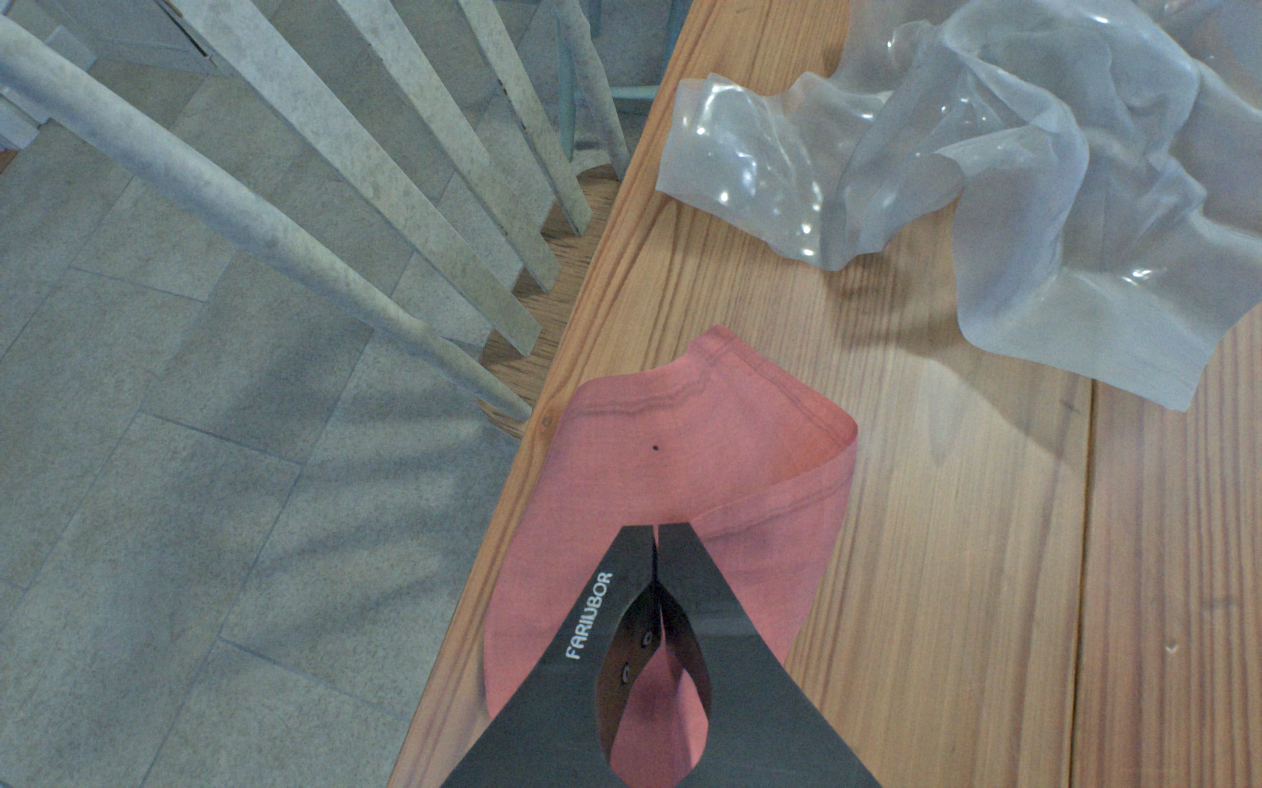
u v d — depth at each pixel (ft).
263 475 3.718
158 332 4.267
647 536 0.567
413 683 3.134
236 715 3.199
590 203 2.295
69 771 3.211
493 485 3.482
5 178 5.148
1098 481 0.744
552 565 0.685
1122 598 0.694
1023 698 0.671
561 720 0.424
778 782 0.372
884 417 0.812
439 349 1.540
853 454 0.735
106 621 3.502
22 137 5.224
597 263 0.971
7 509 3.887
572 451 0.687
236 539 3.582
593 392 0.672
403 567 3.374
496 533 0.827
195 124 5.064
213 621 3.411
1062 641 0.686
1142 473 0.741
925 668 0.695
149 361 4.180
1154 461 0.744
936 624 0.711
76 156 5.125
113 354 4.249
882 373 0.835
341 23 5.300
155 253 4.564
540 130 1.894
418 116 1.503
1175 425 0.756
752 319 0.895
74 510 3.814
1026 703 0.669
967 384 0.813
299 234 1.136
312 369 3.963
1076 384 0.793
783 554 0.671
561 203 2.093
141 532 3.689
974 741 0.663
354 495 3.581
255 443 3.812
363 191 1.363
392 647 3.218
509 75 1.718
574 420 0.706
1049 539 0.728
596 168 2.356
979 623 0.705
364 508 3.541
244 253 4.435
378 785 2.976
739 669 0.440
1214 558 0.696
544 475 0.779
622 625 0.496
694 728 0.624
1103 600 0.696
